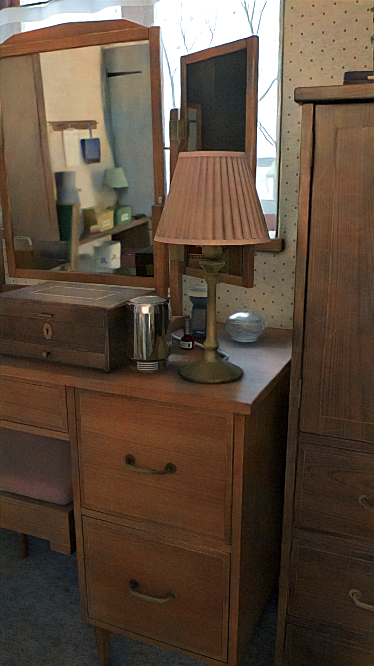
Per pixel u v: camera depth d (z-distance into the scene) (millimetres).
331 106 837
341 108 832
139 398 1044
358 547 984
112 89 1355
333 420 949
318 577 1027
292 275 1413
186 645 1137
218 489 1020
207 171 933
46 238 1552
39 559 1689
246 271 1196
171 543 1092
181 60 1261
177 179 966
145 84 1320
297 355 948
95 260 1509
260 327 1439
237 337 1346
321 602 1036
